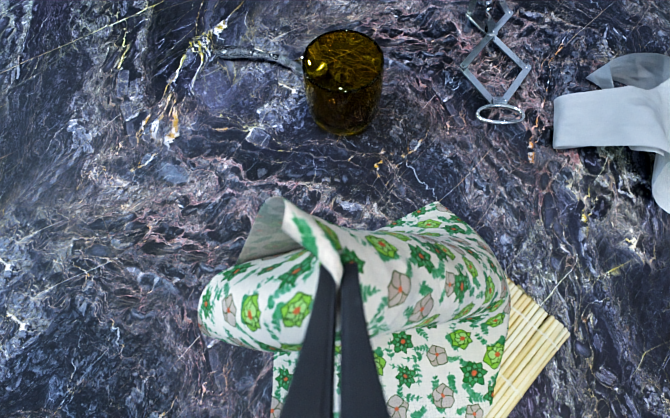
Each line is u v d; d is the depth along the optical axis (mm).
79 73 441
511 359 301
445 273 184
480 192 369
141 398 305
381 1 475
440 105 411
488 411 285
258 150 394
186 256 351
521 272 337
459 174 377
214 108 416
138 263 349
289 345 145
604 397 297
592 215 357
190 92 426
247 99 420
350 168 383
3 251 357
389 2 474
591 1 467
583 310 323
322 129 402
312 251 98
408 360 302
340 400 66
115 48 455
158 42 457
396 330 166
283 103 417
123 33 464
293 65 431
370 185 375
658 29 446
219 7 478
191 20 470
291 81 429
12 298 339
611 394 298
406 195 370
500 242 349
